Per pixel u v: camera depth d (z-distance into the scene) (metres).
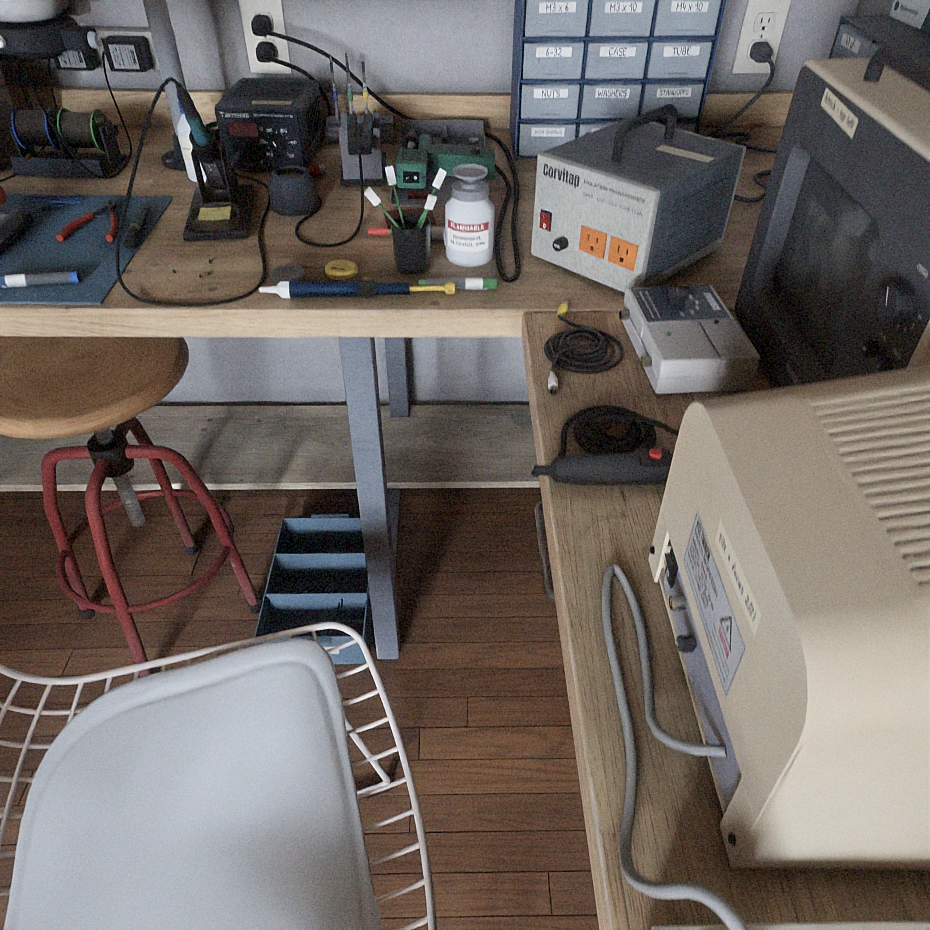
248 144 1.206
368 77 1.372
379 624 1.376
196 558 1.656
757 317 0.822
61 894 0.725
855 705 0.334
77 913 0.709
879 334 0.590
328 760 0.834
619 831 0.456
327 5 1.300
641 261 0.896
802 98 0.721
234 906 0.705
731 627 0.424
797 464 0.416
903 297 0.540
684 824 0.460
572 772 1.299
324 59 1.353
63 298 0.922
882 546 0.367
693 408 0.488
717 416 0.457
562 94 1.229
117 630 1.513
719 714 0.464
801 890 0.434
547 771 1.300
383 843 1.211
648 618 0.573
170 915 0.701
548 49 1.186
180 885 0.721
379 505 1.181
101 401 1.073
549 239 0.978
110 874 0.731
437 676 1.437
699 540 0.478
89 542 1.689
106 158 1.247
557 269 0.996
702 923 0.421
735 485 0.417
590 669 0.539
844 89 0.649
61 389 1.096
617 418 0.732
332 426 1.746
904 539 0.369
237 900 0.709
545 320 0.899
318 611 1.511
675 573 0.548
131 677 1.434
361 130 1.222
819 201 0.716
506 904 1.147
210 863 0.736
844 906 0.428
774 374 0.779
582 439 0.732
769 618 0.374
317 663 0.902
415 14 1.311
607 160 0.909
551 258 0.990
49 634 1.506
